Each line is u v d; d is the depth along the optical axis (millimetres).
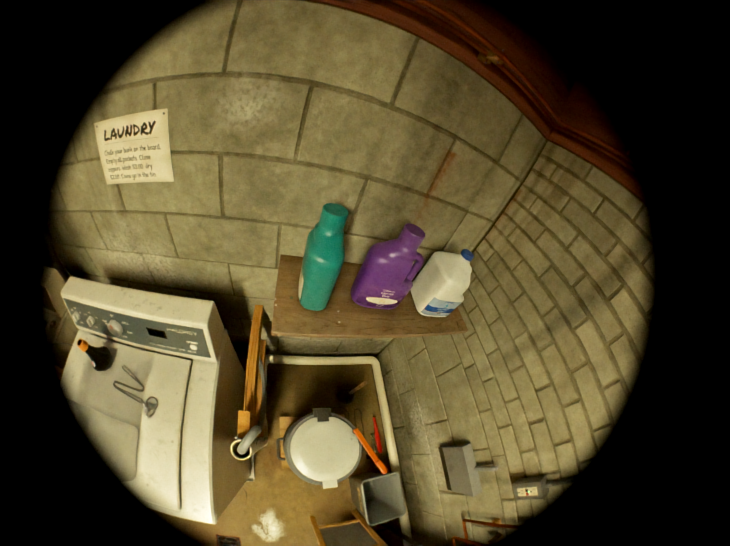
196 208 511
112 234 474
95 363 297
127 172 354
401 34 256
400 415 1130
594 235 319
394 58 303
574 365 336
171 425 352
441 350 923
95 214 392
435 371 931
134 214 457
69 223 355
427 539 509
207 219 547
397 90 368
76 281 331
